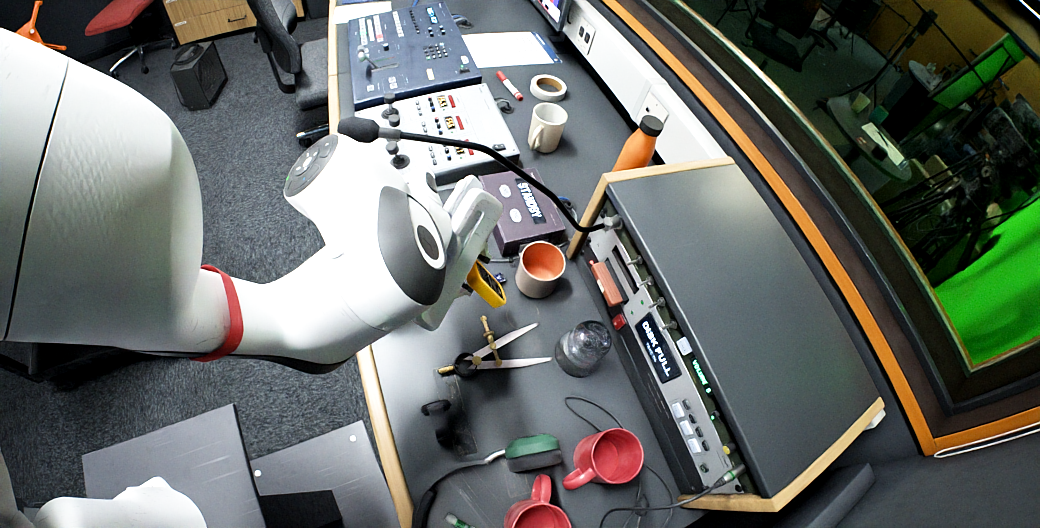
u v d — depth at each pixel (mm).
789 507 590
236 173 1577
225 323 213
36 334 69
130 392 989
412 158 791
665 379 561
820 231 596
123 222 87
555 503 540
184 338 167
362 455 1112
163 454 406
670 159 860
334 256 276
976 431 348
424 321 471
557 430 602
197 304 187
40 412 796
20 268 56
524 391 627
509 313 695
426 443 553
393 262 274
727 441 449
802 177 669
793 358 475
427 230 322
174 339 155
